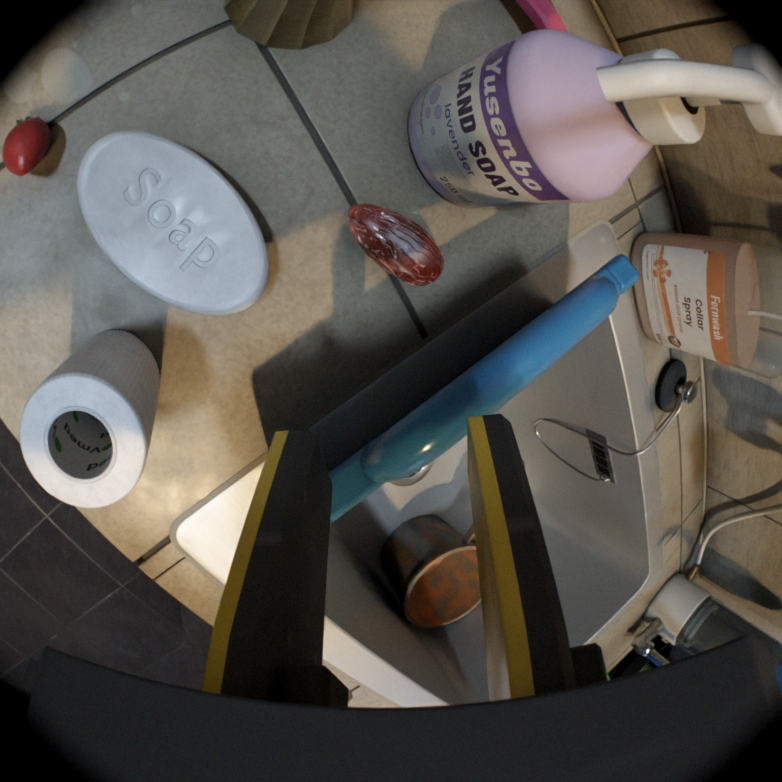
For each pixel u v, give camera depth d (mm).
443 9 178
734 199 239
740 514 403
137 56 129
